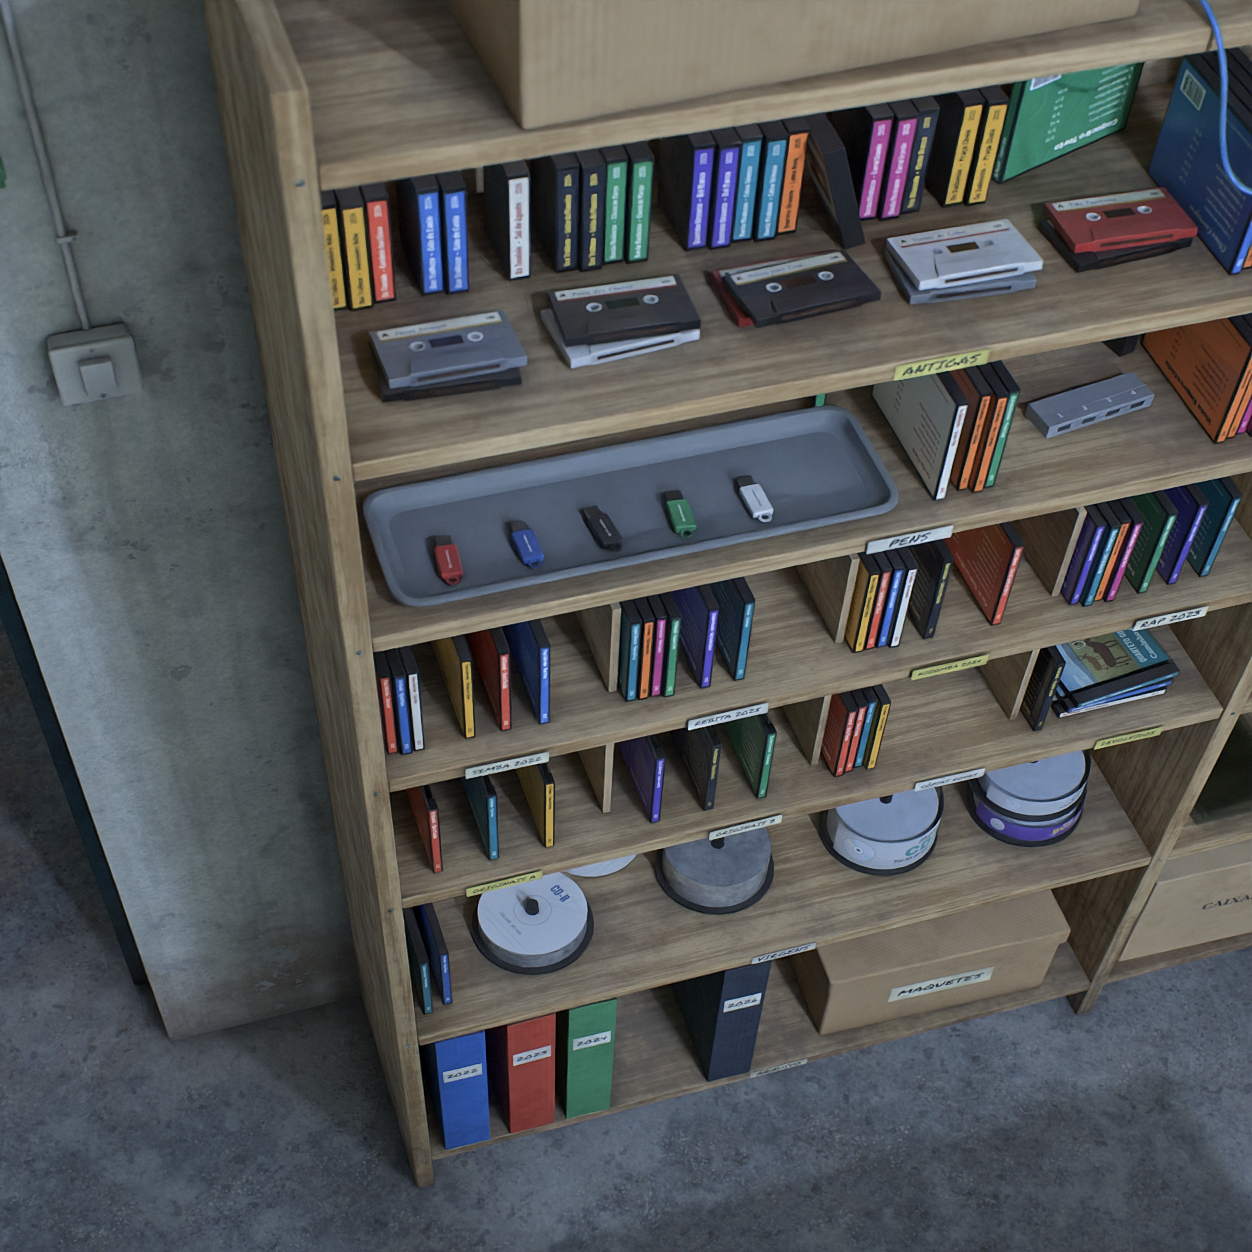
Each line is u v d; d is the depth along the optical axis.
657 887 2.334
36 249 1.565
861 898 2.333
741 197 1.561
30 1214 2.504
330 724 1.977
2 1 1.380
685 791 2.042
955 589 1.943
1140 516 1.844
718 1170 2.568
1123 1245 2.520
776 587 1.937
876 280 1.576
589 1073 2.410
